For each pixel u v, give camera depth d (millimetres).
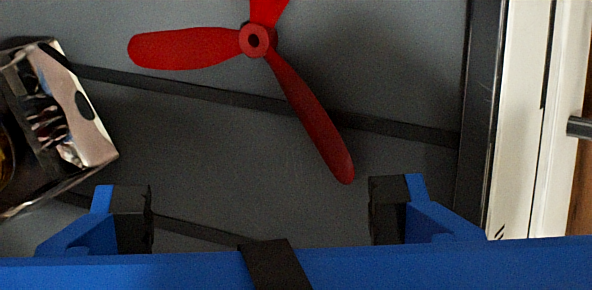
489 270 223
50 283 223
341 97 382
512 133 375
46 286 222
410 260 227
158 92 421
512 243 233
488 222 371
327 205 397
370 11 368
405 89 369
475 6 340
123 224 267
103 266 228
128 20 419
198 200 425
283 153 400
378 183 275
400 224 269
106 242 265
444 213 259
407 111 371
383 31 367
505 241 234
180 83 414
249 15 392
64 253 247
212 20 400
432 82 363
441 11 355
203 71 408
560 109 439
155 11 412
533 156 415
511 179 387
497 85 344
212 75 407
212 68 406
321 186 396
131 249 271
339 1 373
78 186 455
